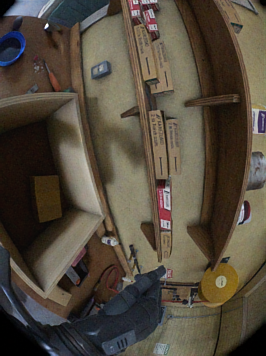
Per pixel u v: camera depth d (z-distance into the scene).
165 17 0.325
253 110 0.224
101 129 0.638
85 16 0.866
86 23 0.413
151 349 0.542
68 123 0.373
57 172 0.492
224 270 0.559
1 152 0.215
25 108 0.198
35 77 0.321
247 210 0.314
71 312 0.330
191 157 0.524
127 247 0.920
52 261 0.249
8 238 0.169
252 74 0.272
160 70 0.371
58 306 0.278
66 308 0.317
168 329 0.903
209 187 0.514
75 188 0.470
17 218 0.262
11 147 0.262
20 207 0.287
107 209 0.760
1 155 0.215
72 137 0.385
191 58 0.377
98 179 0.696
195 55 0.351
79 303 0.421
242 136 0.226
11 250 0.130
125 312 0.071
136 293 0.098
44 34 0.267
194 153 0.514
